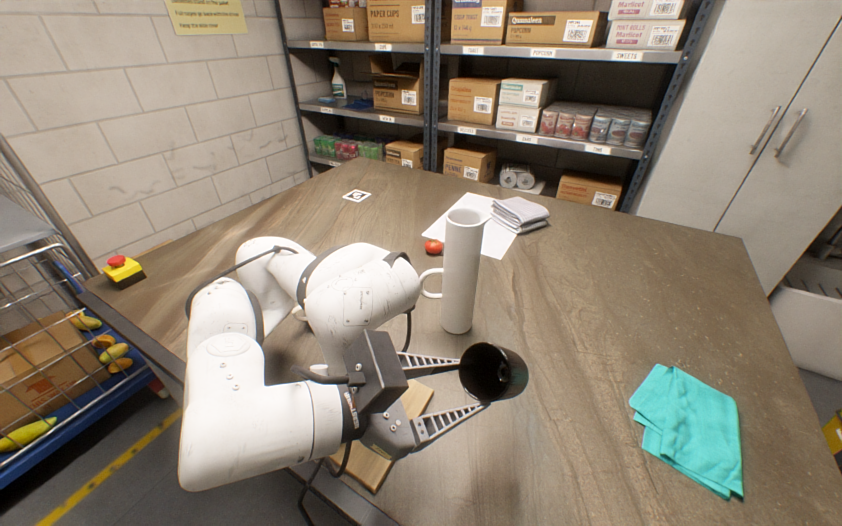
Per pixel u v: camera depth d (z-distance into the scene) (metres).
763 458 0.578
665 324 0.835
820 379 1.533
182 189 1.898
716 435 0.589
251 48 2.006
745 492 0.536
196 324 0.456
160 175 1.782
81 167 1.503
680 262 1.051
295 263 0.581
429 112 1.878
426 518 0.508
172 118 1.755
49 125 1.381
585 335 0.806
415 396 0.655
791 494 0.534
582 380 0.704
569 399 0.669
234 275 0.998
